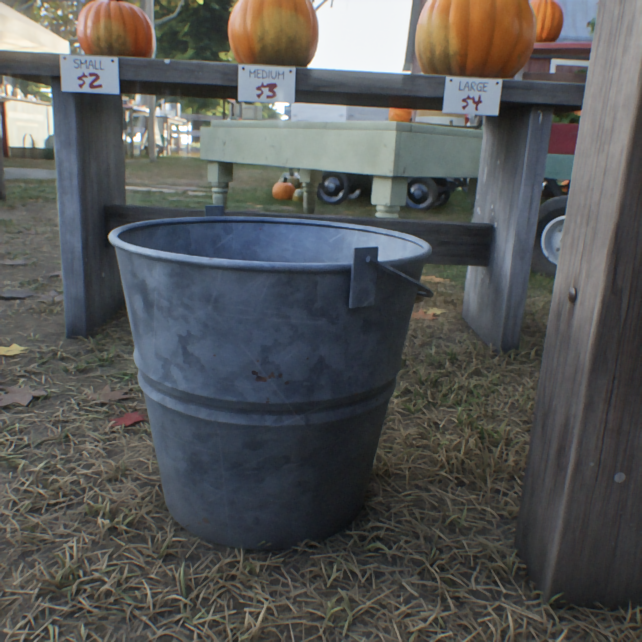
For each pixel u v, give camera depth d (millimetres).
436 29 1014
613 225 406
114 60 933
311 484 517
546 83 957
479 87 953
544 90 959
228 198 3893
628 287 416
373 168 2073
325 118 2694
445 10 1002
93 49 1029
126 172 6202
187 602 468
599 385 435
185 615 452
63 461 655
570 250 467
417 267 506
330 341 464
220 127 2773
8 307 1228
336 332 463
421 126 2106
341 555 534
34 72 939
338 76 948
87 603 463
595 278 425
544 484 495
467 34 996
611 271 413
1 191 3132
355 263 438
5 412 765
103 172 1120
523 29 1004
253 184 5354
